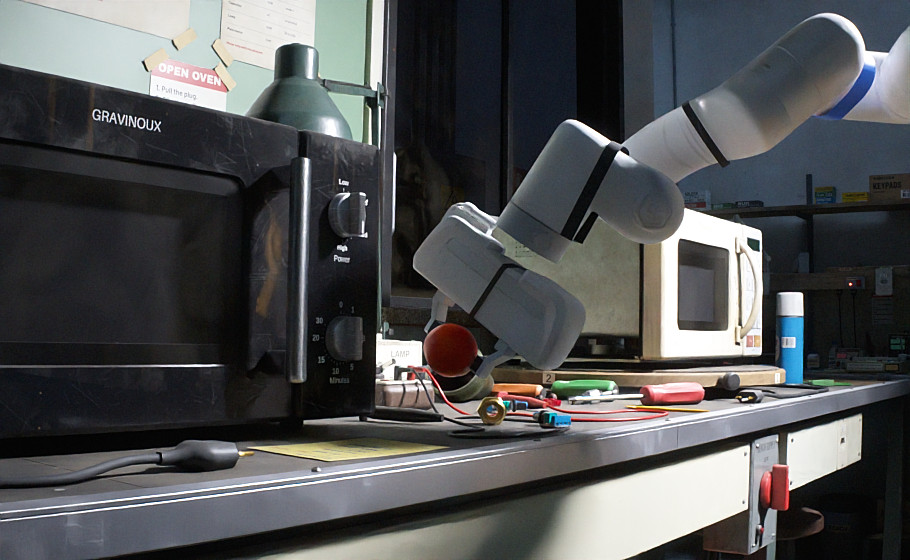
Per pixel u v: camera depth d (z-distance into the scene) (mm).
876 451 4356
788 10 4717
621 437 1001
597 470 1034
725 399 1518
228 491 594
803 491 4563
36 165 679
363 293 952
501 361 997
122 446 777
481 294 998
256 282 843
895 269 4121
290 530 682
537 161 977
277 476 644
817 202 4480
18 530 478
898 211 4351
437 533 781
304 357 835
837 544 4111
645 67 2771
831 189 4439
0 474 595
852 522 4089
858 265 4294
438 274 1031
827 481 4493
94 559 518
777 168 4732
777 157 4734
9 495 522
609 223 974
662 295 1494
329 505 664
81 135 705
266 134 855
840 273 4246
